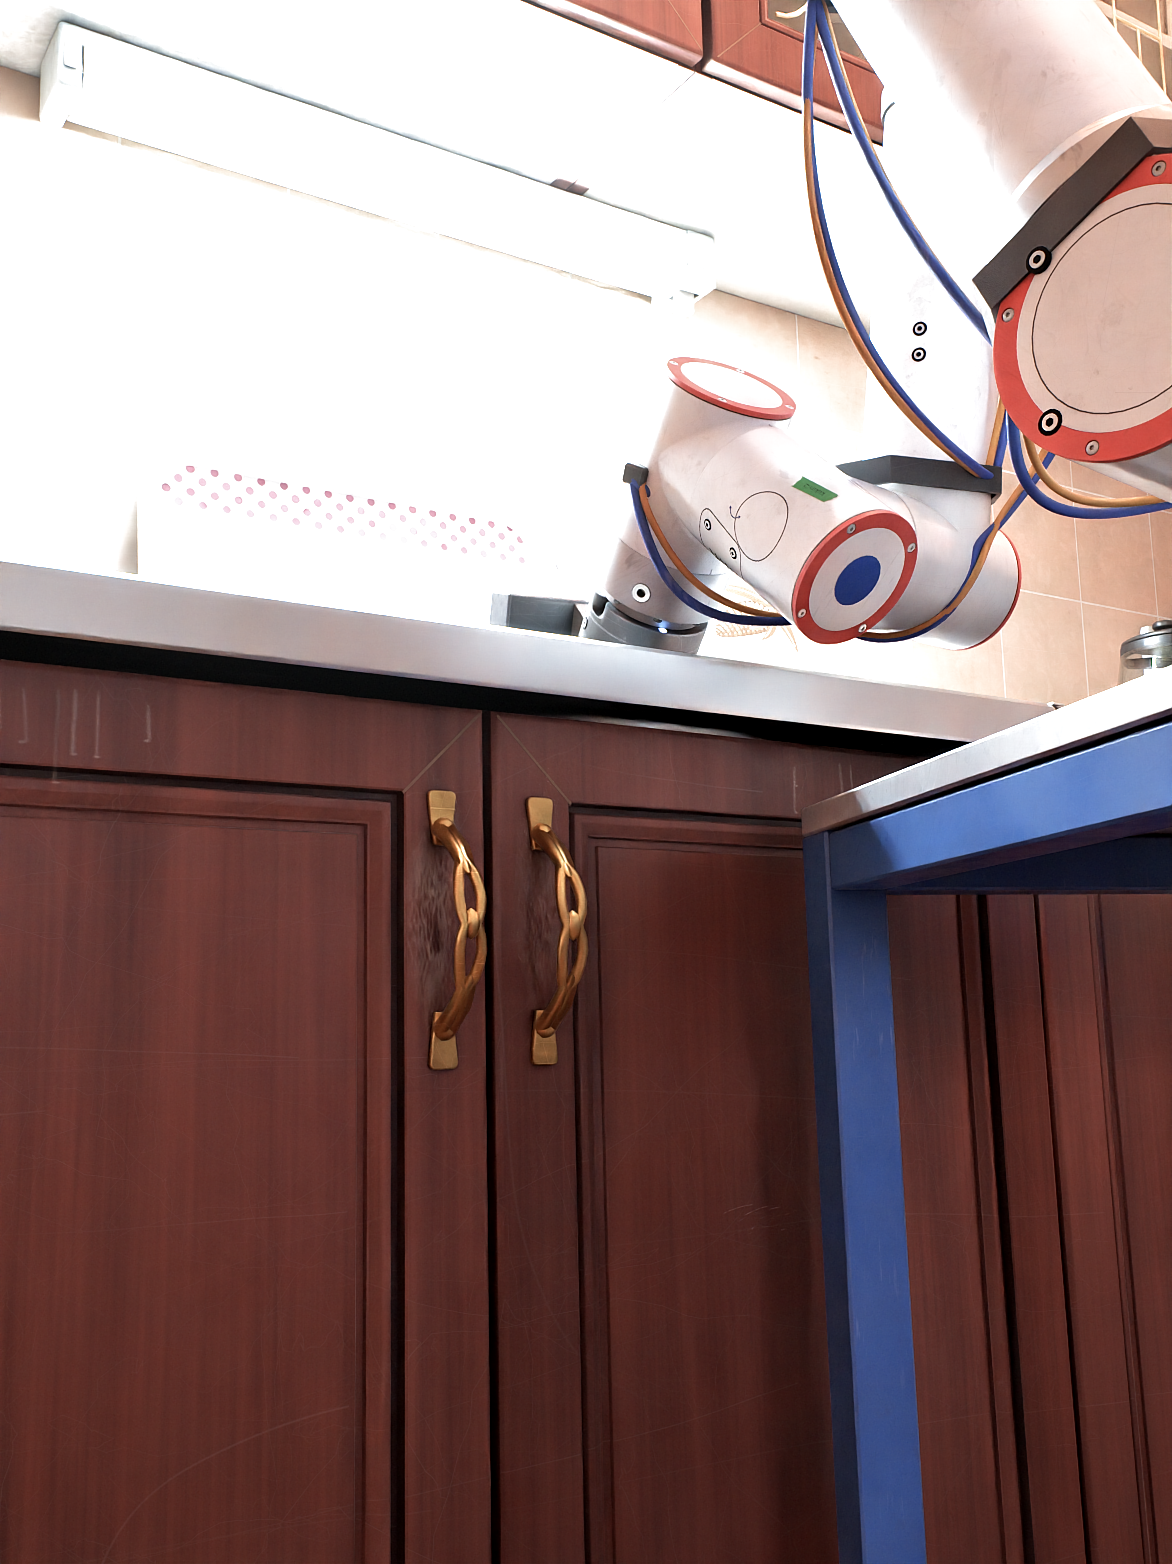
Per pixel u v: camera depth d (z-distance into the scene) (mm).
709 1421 768
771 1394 791
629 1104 770
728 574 899
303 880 692
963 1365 867
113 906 643
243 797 680
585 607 996
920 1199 869
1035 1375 888
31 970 621
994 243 635
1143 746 513
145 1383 622
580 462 1517
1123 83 626
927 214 858
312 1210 671
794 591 770
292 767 691
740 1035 816
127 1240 626
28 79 1264
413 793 723
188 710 668
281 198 1377
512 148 1383
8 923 619
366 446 1385
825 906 779
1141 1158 978
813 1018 793
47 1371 602
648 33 1233
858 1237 749
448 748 737
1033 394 601
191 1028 654
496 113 1330
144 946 648
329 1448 659
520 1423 704
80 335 1254
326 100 1307
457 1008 696
